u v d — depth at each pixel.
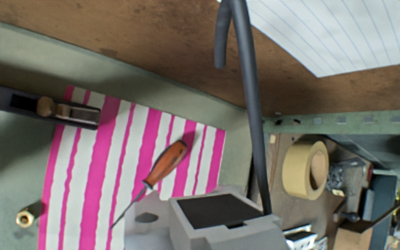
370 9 0.084
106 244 0.229
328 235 0.546
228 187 0.137
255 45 0.155
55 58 0.201
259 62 0.181
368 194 0.767
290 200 0.396
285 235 0.381
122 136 0.248
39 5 0.129
